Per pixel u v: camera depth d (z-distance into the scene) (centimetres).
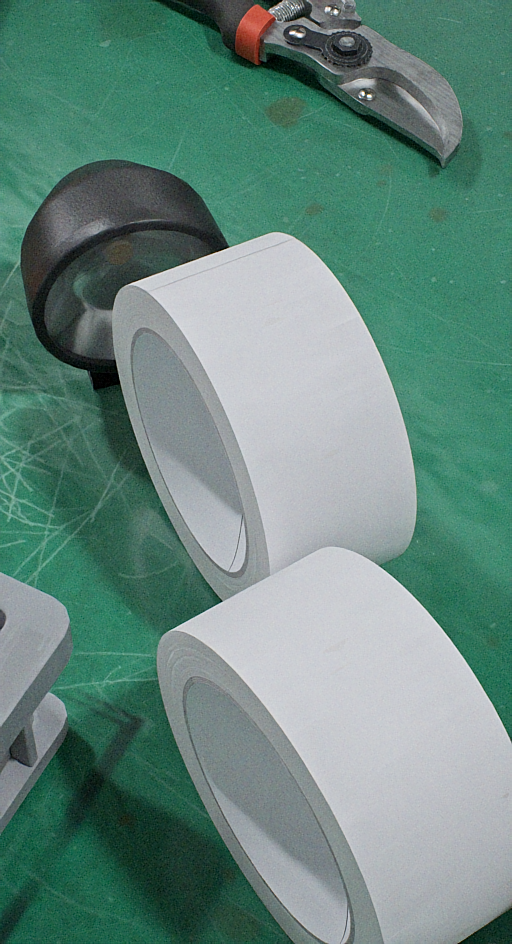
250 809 48.9
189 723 47.6
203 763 48.4
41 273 55.1
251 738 48.9
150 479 58.4
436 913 41.7
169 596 55.6
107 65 71.3
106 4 73.7
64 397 60.5
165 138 68.7
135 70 71.2
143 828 50.6
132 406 56.1
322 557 45.3
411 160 68.1
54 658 46.4
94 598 55.5
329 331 48.4
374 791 40.4
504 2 74.2
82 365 58.6
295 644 42.1
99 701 53.2
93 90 70.4
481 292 63.9
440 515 57.7
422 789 40.8
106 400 60.5
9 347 61.9
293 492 47.9
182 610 55.2
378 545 50.7
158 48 72.0
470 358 61.9
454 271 64.5
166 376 55.2
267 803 49.0
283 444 47.5
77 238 54.4
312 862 48.3
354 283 64.0
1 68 71.1
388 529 50.3
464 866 41.6
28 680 45.5
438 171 67.8
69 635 47.1
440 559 56.6
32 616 46.7
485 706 41.6
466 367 61.6
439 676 41.6
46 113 69.5
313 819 49.1
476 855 41.7
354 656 41.7
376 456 48.6
